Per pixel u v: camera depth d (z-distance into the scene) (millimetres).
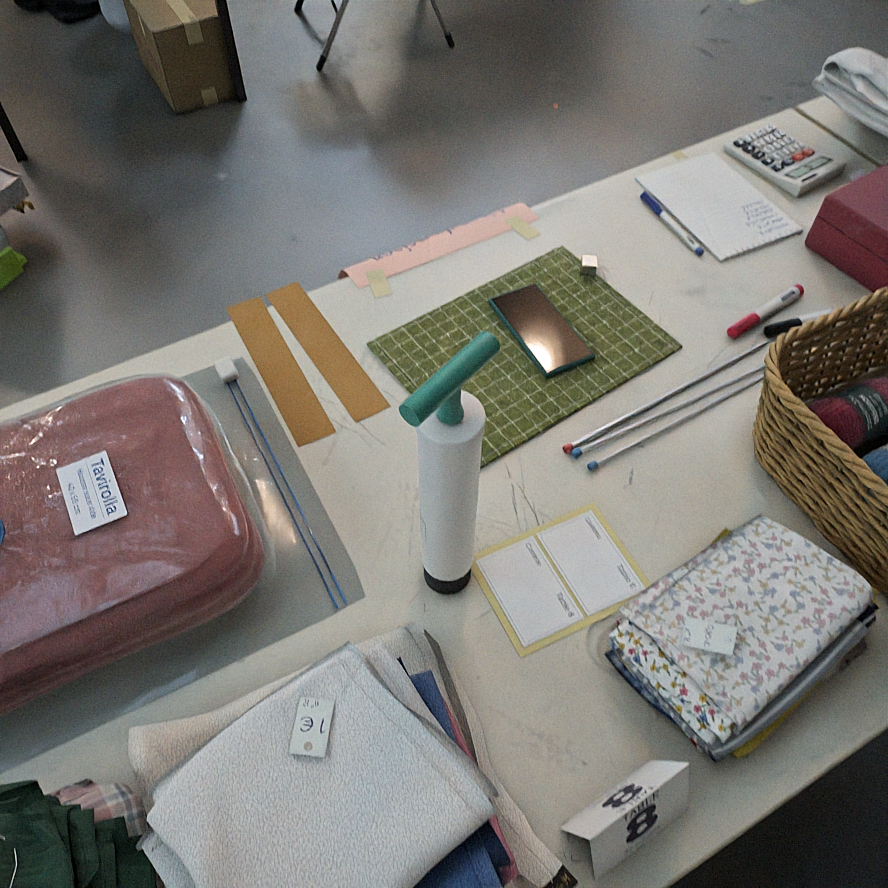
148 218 2320
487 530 857
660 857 671
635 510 872
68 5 3026
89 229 2291
